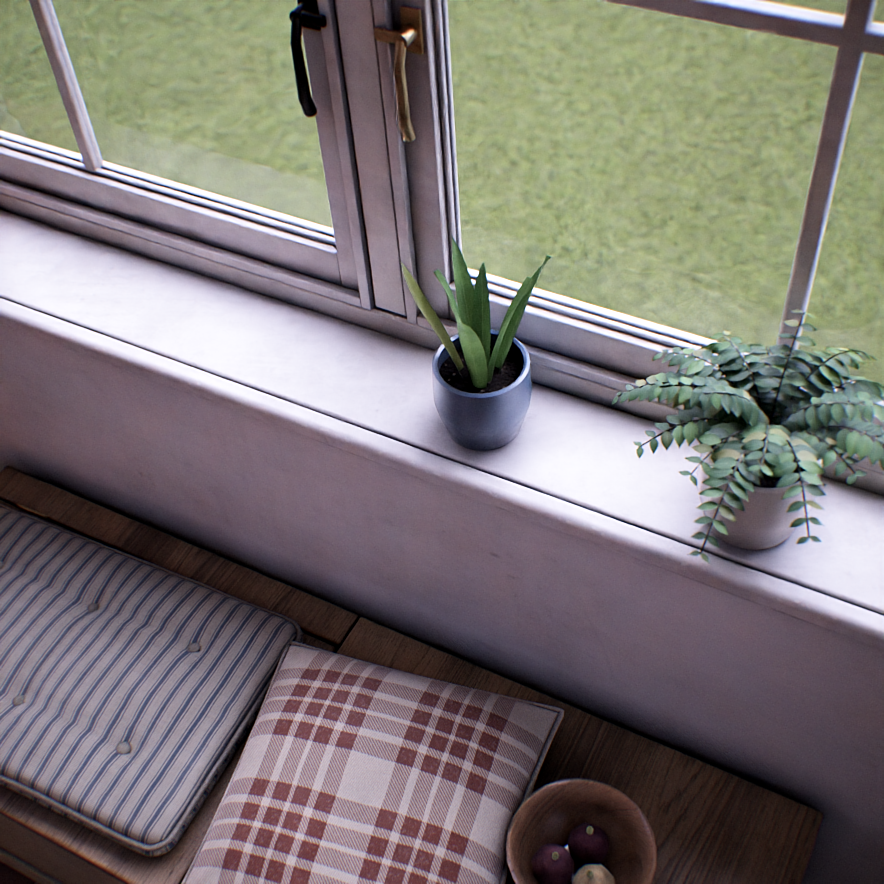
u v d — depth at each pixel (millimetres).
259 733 1462
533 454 1324
